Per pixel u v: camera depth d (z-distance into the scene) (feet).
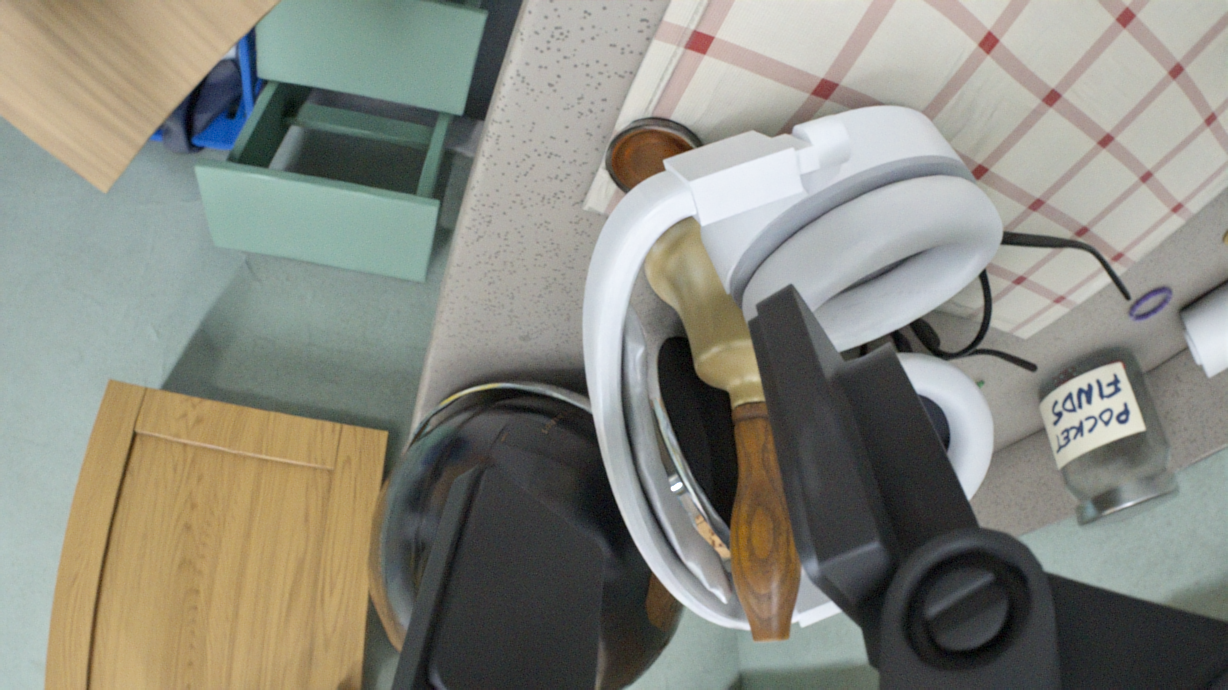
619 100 0.608
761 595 0.606
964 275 0.579
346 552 2.020
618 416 0.492
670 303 0.868
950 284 0.596
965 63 0.539
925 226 0.458
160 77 0.963
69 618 1.418
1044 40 0.496
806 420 0.171
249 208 2.474
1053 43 0.497
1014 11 0.472
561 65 0.566
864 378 0.201
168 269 2.656
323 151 3.432
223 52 0.949
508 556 0.275
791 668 2.499
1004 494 1.651
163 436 1.905
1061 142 0.620
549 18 0.517
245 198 2.414
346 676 1.798
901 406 0.181
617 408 0.489
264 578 1.864
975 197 0.477
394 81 2.828
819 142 0.440
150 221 2.721
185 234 2.786
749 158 0.423
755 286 0.543
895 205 0.464
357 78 2.782
